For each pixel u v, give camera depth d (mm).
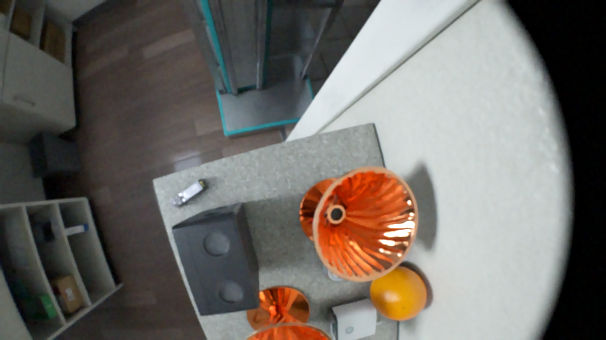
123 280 1266
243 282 156
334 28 1020
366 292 249
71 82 1075
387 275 208
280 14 682
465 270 129
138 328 1298
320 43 640
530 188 65
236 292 160
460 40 82
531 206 65
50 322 733
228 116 983
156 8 1086
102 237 1243
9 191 866
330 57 1044
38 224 883
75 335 1382
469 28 71
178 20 1085
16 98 641
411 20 105
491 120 84
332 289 252
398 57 138
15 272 723
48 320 733
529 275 66
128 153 1184
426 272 187
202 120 1134
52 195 1203
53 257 926
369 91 219
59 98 966
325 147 238
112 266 1258
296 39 689
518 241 76
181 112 1139
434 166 153
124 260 1250
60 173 1074
